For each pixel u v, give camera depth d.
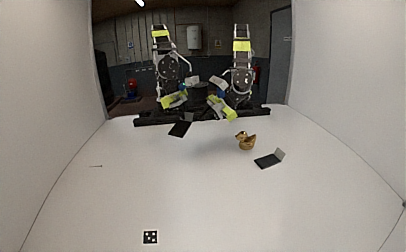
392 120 0.249
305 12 0.610
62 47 0.415
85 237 0.226
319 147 0.534
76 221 0.259
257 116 0.841
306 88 0.787
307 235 0.235
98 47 3.596
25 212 0.165
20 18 0.133
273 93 2.461
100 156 0.534
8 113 0.170
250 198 0.365
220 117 0.473
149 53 4.005
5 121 0.158
